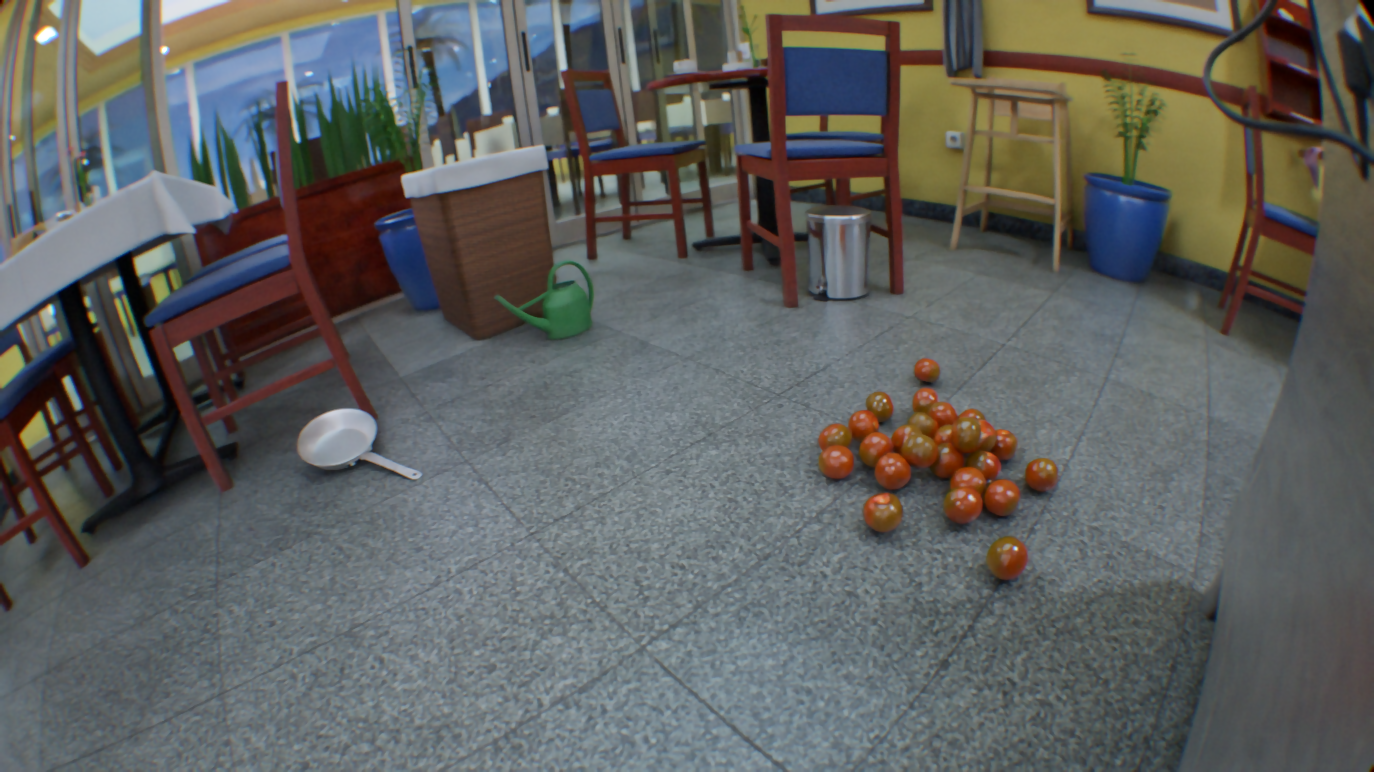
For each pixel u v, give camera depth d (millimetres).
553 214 2690
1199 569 552
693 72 1756
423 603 725
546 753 514
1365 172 100
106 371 833
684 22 2752
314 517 920
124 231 647
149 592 697
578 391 1283
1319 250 282
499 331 1694
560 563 792
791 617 663
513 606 719
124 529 874
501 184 1514
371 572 785
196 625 645
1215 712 251
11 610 515
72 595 639
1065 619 566
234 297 939
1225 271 1515
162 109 1256
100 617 607
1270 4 182
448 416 1239
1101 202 1616
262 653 615
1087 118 1785
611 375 1340
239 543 847
